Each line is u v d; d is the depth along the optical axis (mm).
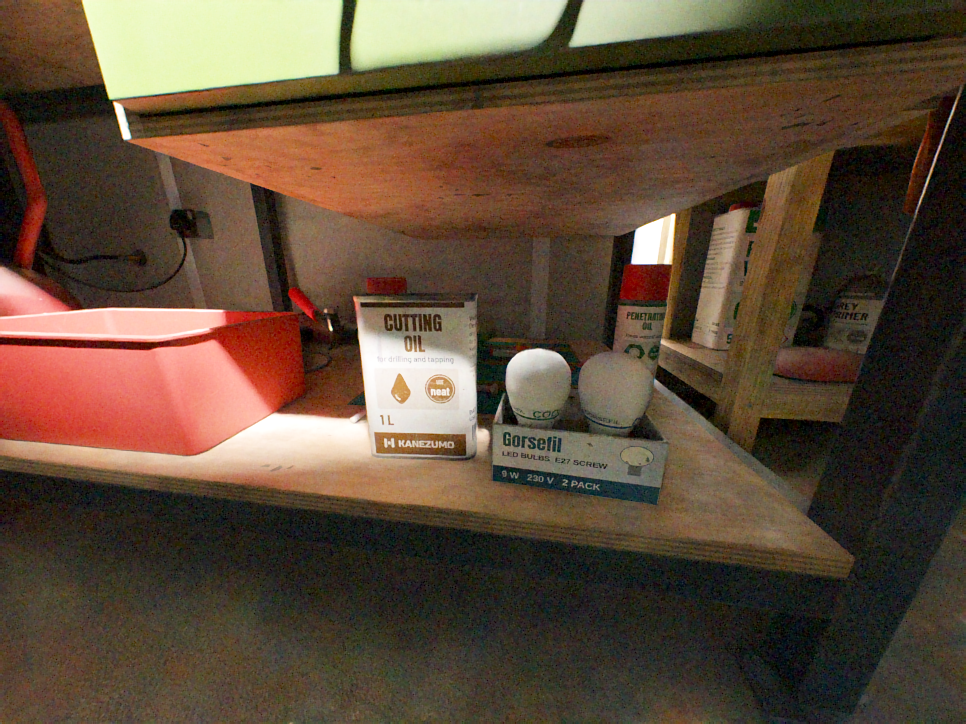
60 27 634
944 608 308
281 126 185
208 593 324
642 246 792
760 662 256
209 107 186
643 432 272
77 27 634
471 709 237
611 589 327
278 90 169
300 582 335
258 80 164
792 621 240
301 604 313
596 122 180
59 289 643
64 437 319
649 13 132
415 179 287
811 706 232
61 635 286
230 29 159
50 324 422
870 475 191
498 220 505
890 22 124
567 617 301
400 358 274
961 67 133
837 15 123
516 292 874
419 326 265
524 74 156
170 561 360
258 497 266
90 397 296
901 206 688
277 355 397
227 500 273
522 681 253
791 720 227
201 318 460
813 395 472
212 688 249
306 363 626
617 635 286
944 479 174
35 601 316
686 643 279
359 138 200
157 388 281
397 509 244
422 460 298
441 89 166
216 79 167
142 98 177
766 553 204
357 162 243
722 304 655
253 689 249
